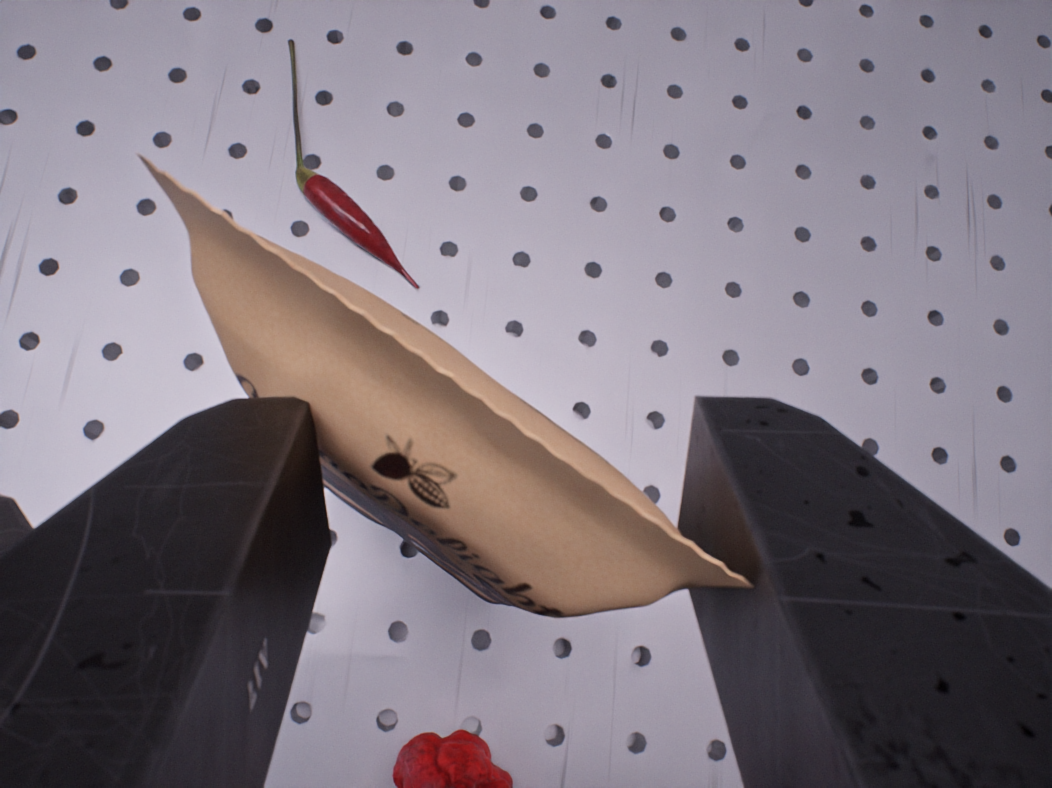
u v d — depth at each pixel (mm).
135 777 58
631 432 268
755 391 276
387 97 287
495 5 301
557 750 241
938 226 300
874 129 307
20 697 64
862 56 314
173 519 83
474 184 283
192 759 65
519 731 241
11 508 112
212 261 97
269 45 286
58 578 76
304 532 101
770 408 103
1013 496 278
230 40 285
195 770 65
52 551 79
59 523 83
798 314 285
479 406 84
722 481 92
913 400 282
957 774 58
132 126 273
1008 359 290
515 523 99
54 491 243
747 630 83
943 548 80
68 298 257
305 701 237
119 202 266
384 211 276
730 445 96
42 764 59
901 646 69
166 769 60
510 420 81
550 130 291
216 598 73
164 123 275
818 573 77
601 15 305
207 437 97
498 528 101
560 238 281
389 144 283
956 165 307
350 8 294
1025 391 288
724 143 298
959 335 290
